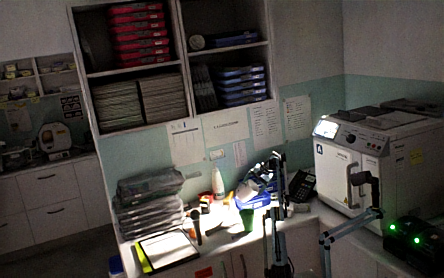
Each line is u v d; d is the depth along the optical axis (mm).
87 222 3797
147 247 1865
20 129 3943
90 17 1930
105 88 1709
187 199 2339
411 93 2104
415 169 1677
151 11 1784
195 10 2120
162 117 1813
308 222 1966
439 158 1720
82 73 1624
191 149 2280
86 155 3673
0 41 1815
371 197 1679
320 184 2037
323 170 1981
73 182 3669
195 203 2325
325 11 2441
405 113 1840
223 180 2406
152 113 1793
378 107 2018
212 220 2089
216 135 2321
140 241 1937
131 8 1664
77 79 4047
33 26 1853
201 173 2339
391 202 1663
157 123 1791
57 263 3520
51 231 3684
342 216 1949
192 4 2107
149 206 1955
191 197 2347
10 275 3429
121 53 1994
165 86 1786
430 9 1891
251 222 1891
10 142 3934
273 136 2475
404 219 1621
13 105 3875
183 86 1831
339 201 1907
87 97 1652
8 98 3833
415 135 1635
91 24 1938
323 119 1982
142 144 2166
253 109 2383
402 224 1595
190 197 2344
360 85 2467
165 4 1810
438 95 1949
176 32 1739
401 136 1606
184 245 1838
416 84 2060
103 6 1724
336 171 1876
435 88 1956
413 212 1727
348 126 1805
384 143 1586
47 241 3753
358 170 1726
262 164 1912
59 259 3583
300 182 2222
